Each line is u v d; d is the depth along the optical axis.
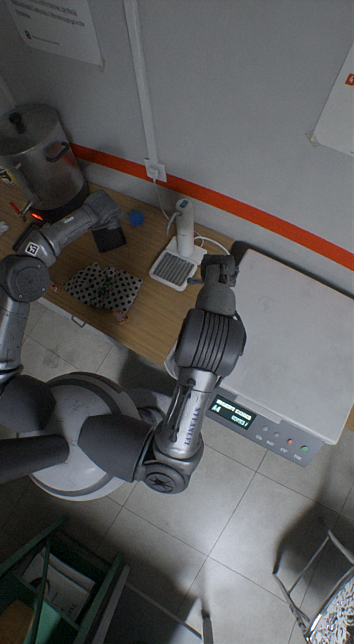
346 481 1.604
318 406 0.865
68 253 1.174
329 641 1.062
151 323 1.061
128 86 0.722
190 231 0.964
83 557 1.435
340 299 0.964
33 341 2.007
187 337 0.373
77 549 1.584
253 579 1.478
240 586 1.472
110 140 0.967
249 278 1.007
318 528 1.536
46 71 0.803
